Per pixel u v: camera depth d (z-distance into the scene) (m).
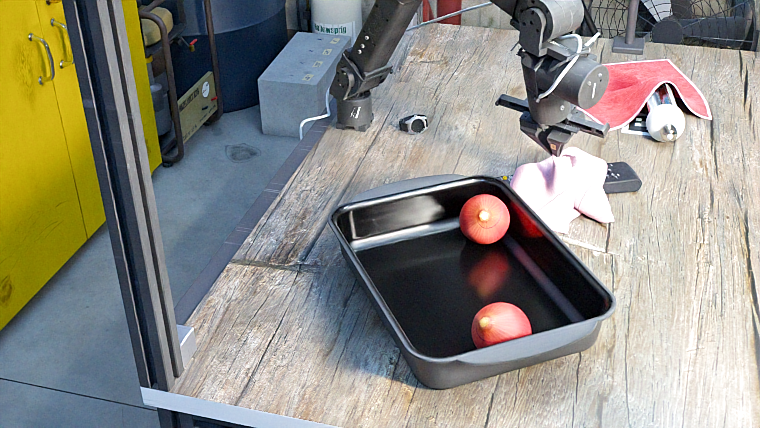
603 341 1.227
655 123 1.621
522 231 1.377
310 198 1.527
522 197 1.453
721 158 1.599
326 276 1.356
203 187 2.951
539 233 1.333
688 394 1.144
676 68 1.887
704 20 3.059
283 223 1.470
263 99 3.156
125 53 0.968
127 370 2.272
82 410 2.165
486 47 1.999
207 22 3.077
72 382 2.242
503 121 1.726
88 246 2.702
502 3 1.318
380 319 1.274
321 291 1.327
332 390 1.165
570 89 1.275
